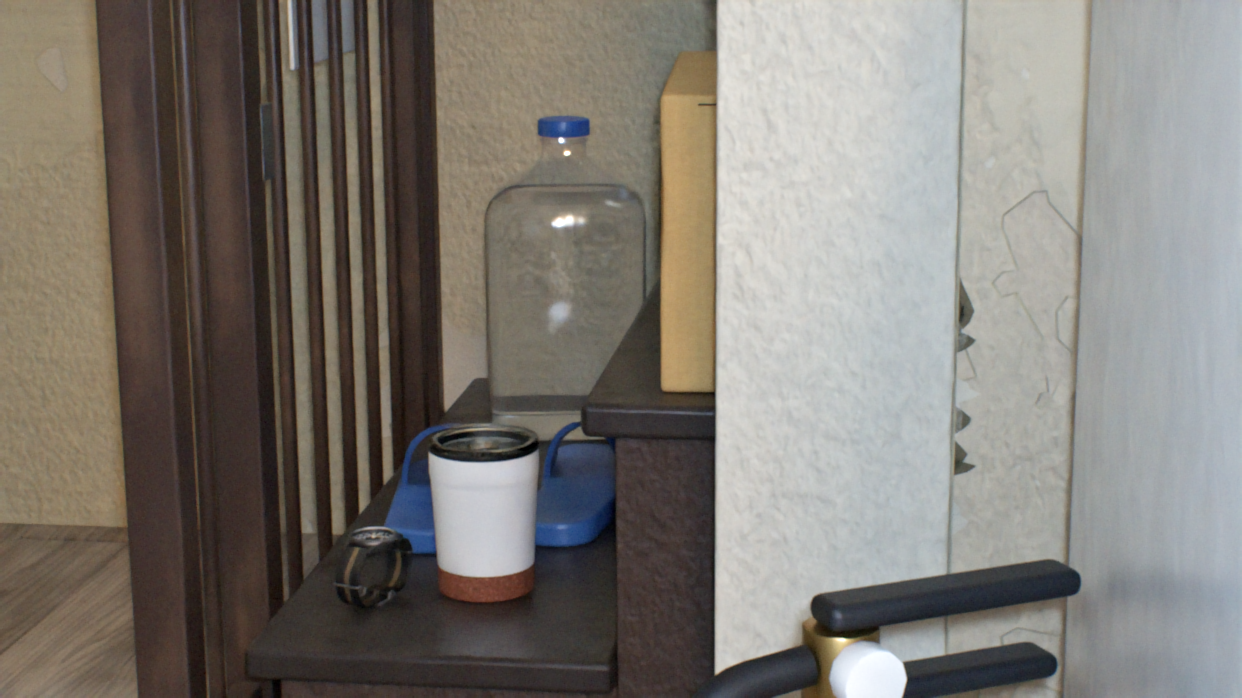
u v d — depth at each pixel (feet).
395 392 7.289
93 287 7.854
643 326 5.614
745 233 4.184
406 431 7.596
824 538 4.303
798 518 4.300
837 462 4.264
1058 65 3.917
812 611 2.840
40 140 7.753
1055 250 3.998
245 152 5.368
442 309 7.700
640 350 5.337
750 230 4.182
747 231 4.183
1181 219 2.115
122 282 4.809
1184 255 2.087
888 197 4.132
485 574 5.335
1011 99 3.941
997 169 3.973
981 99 3.948
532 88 7.478
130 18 4.670
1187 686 1.998
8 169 7.794
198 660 5.072
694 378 4.887
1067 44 3.906
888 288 4.172
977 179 3.982
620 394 4.894
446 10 7.455
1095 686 2.891
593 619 5.233
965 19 3.923
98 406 7.956
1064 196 3.968
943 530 4.267
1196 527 1.962
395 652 5.023
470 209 7.604
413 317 7.498
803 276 4.189
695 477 4.874
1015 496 4.108
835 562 4.311
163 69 4.741
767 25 4.089
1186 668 2.007
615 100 7.449
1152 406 2.319
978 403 4.077
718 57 4.118
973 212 3.997
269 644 5.079
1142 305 2.436
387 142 7.097
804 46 4.089
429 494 6.035
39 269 7.865
